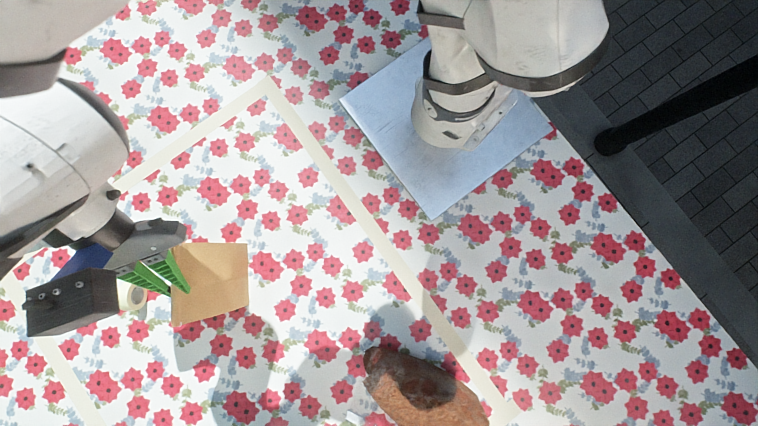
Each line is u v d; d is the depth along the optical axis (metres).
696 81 1.645
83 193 0.277
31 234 0.238
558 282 0.674
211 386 0.653
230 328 0.665
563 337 0.662
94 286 0.326
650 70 1.652
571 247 0.682
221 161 0.702
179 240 0.419
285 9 0.740
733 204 1.578
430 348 0.660
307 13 0.739
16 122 0.236
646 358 0.658
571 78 0.337
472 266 0.678
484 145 0.694
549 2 0.283
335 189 0.695
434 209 0.680
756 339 1.510
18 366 0.657
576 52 0.318
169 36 0.733
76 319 0.315
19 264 0.679
